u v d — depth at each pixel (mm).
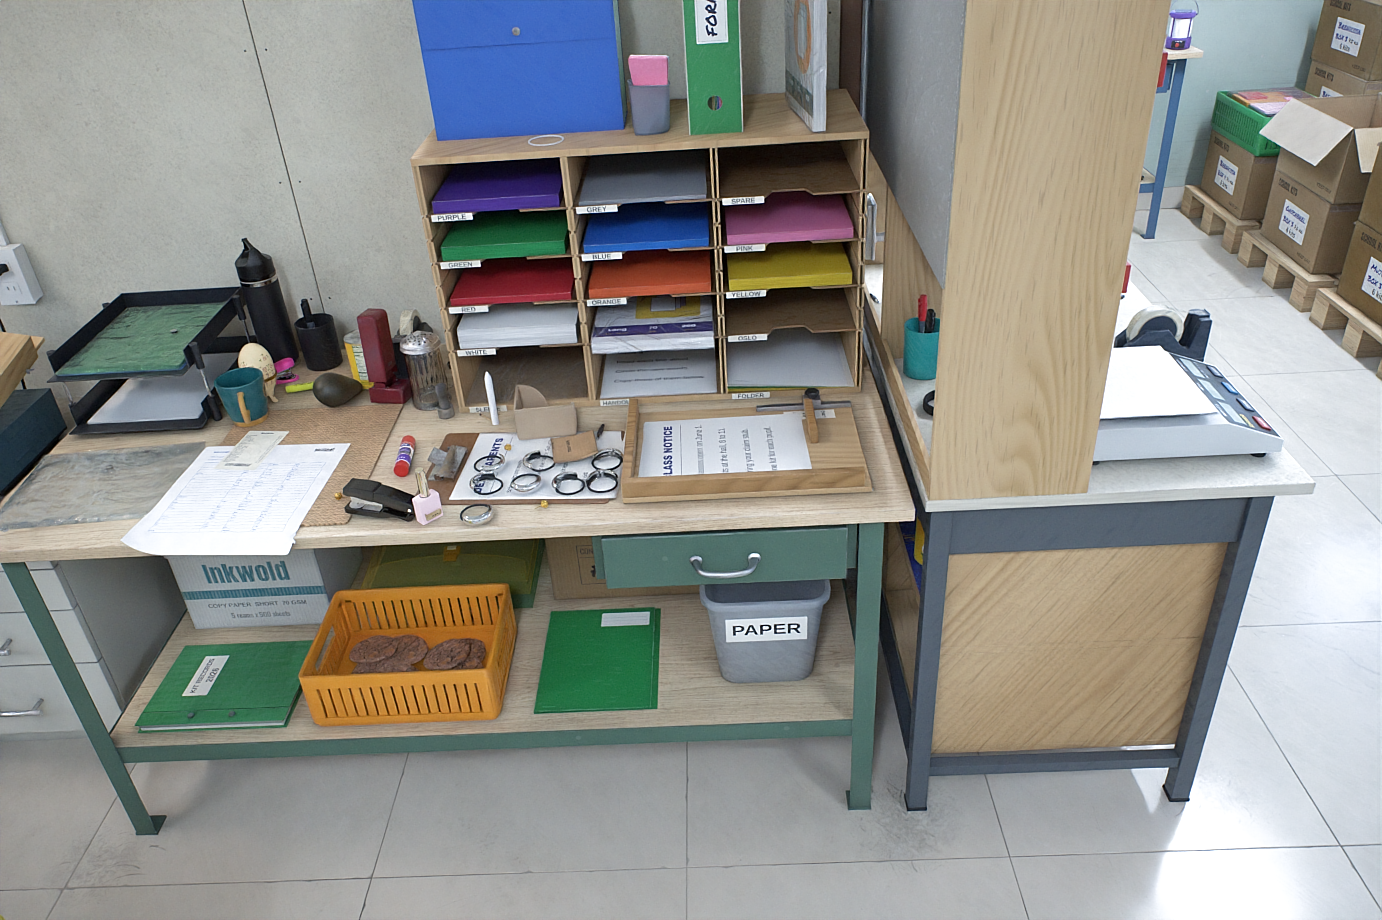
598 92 1787
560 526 1668
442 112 1807
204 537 1697
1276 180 3995
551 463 1820
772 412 1904
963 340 1512
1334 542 2680
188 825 2143
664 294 2041
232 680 2120
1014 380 1546
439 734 1986
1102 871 1921
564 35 1737
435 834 2085
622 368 2077
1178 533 1716
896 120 1757
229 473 1856
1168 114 4206
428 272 2208
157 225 2159
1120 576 1799
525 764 2224
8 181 2113
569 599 2300
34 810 2202
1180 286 4053
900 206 1758
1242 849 1943
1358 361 3467
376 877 2010
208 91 2017
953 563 1787
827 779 2140
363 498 1701
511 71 1770
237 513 1744
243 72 1998
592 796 2141
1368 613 2452
